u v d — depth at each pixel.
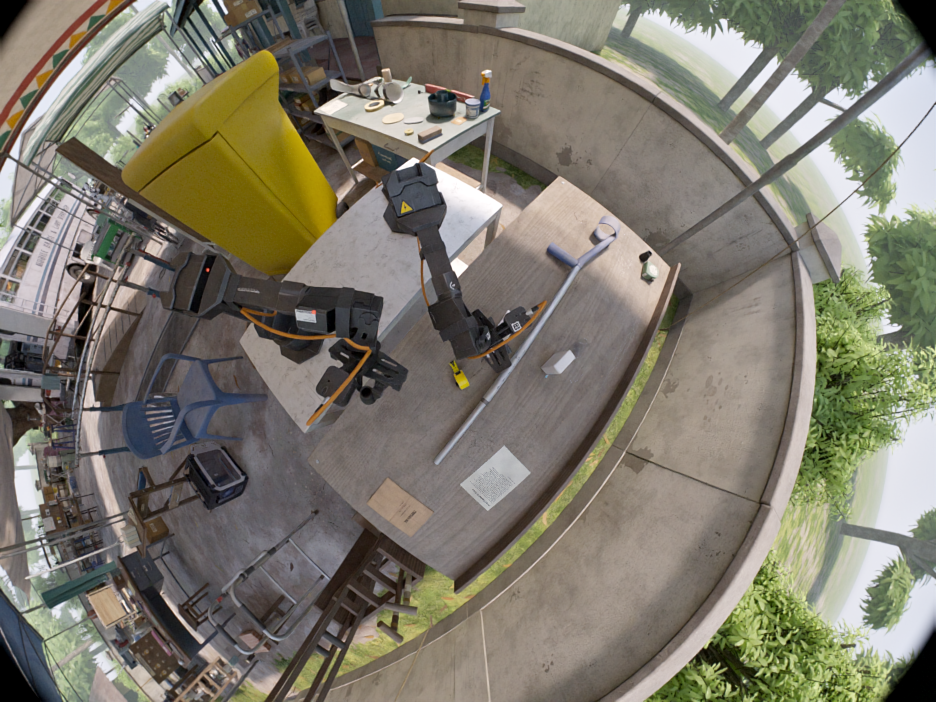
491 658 0.582
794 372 0.392
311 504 1.217
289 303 0.246
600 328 0.638
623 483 1.000
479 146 1.751
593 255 0.631
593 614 0.520
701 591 0.289
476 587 1.124
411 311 1.138
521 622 0.709
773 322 0.578
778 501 0.267
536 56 0.777
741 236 0.764
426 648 0.843
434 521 0.534
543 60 0.781
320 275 0.637
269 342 0.597
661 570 0.471
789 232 0.474
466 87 1.231
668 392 1.130
